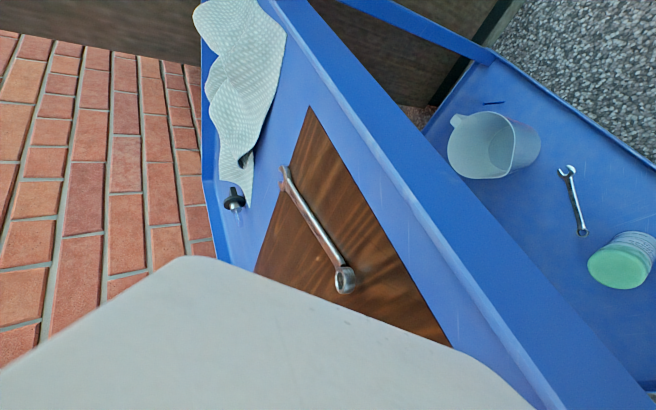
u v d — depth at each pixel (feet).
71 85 2.475
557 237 1.971
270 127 0.852
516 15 2.412
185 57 1.566
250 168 1.104
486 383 0.173
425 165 0.305
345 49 0.472
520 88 2.071
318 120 0.575
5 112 2.049
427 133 2.856
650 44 1.776
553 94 1.827
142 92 2.804
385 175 0.416
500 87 2.193
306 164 0.649
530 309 0.215
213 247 2.034
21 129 2.013
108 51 2.995
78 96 2.443
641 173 1.585
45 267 1.548
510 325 0.194
